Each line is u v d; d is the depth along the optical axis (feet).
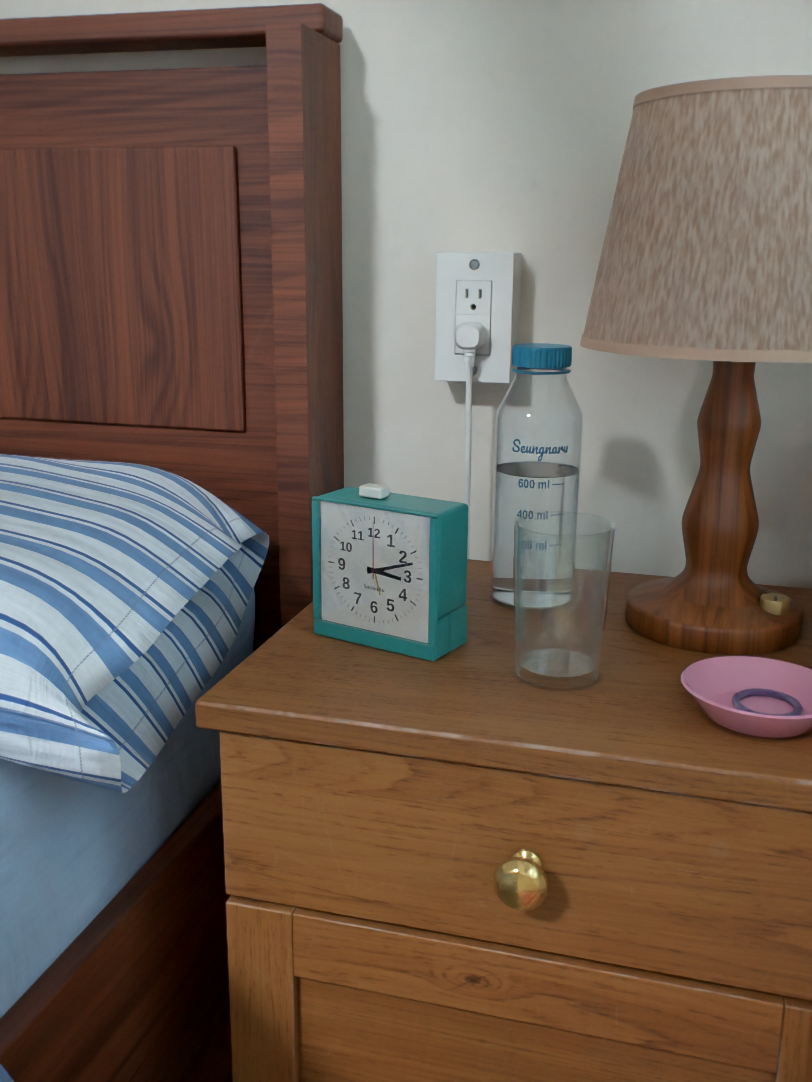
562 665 2.522
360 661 2.535
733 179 2.245
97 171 3.457
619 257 2.454
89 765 2.146
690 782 2.042
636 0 3.050
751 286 2.251
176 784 3.014
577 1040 2.313
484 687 2.390
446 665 2.515
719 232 2.263
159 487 3.011
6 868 2.294
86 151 3.450
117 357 3.605
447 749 2.166
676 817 2.093
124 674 2.645
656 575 3.239
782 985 2.121
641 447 3.360
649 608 2.713
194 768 3.126
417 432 3.548
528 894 2.106
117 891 2.712
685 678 2.268
